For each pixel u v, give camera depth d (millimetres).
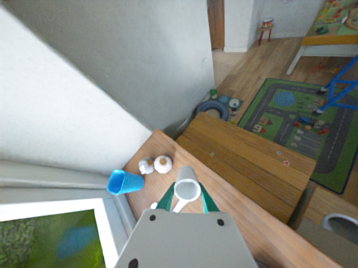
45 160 215
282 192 500
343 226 371
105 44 543
